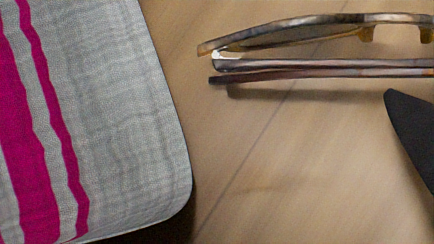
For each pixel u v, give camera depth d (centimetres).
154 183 42.8
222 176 43.3
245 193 43.1
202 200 43.0
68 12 45.3
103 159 43.4
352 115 44.0
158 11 45.5
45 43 44.9
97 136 43.7
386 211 42.8
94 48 44.8
